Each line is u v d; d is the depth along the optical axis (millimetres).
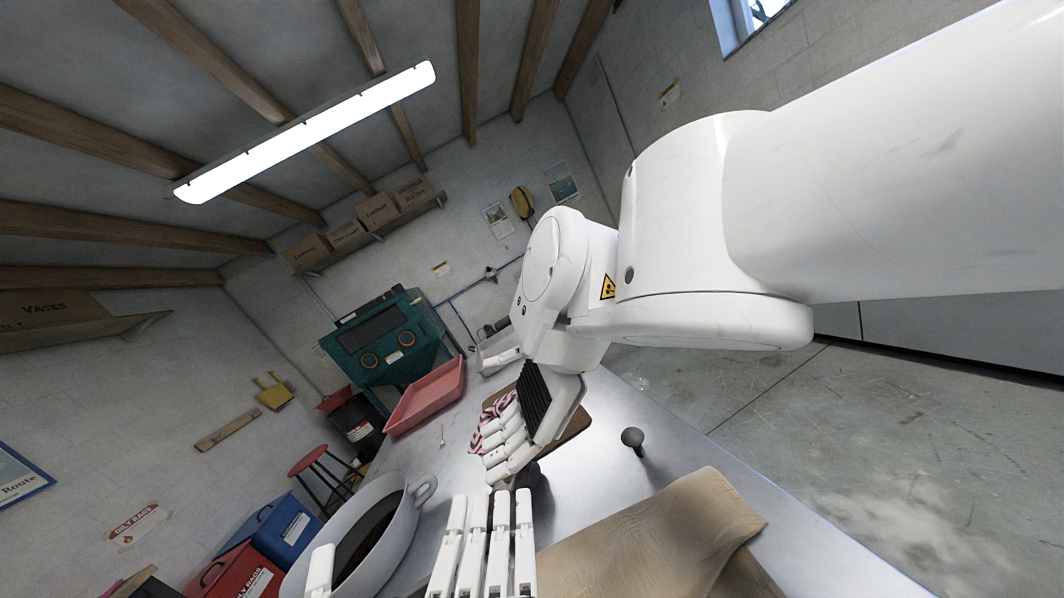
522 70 2047
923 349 896
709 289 90
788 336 83
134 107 983
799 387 1114
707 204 94
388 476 502
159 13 711
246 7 904
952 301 777
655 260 104
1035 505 571
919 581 574
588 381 534
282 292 2498
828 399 1012
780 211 77
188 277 2074
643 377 1697
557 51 2129
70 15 704
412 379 2522
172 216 1557
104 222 1282
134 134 1064
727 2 1317
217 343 2068
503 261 2902
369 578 338
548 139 2741
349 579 320
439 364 2984
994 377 800
